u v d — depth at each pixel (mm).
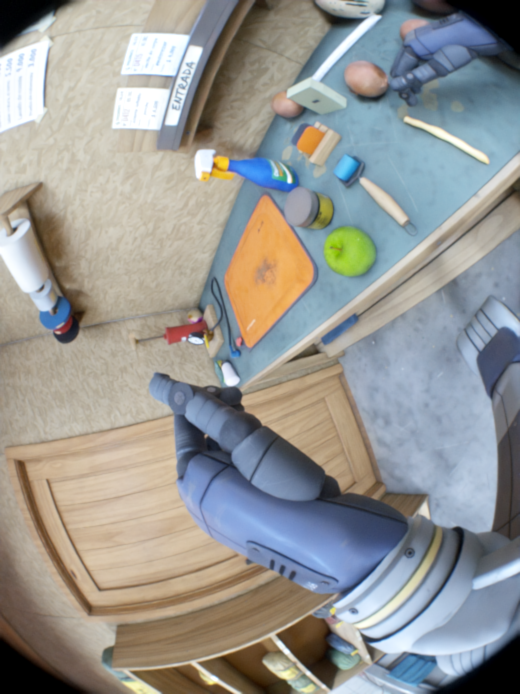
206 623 433
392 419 1172
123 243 643
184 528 810
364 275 338
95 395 854
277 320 583
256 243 592
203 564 741
